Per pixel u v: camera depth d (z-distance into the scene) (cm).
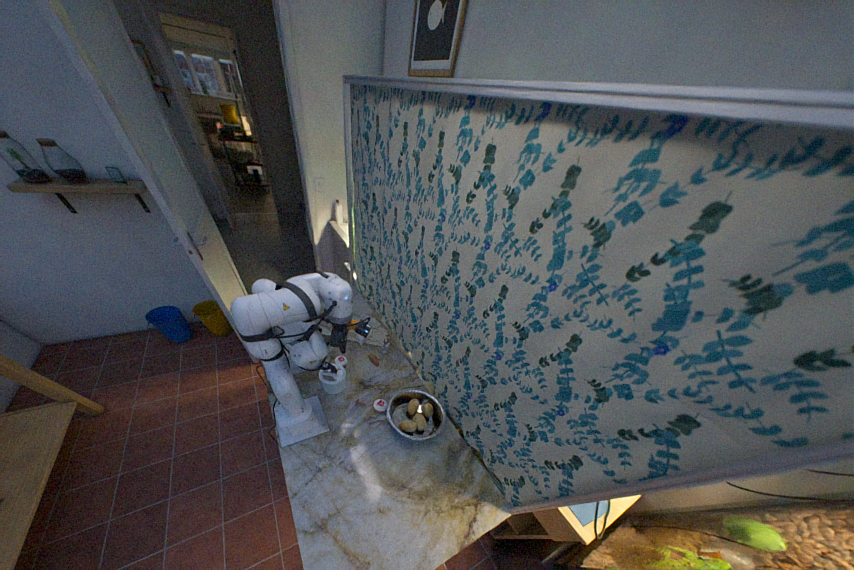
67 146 129.9
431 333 96.8
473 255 65.0
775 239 26.2
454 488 83.0
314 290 57.5
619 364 43.2
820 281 25.0
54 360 187.6
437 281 81.1
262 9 288.6
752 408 31.2
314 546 68.0
